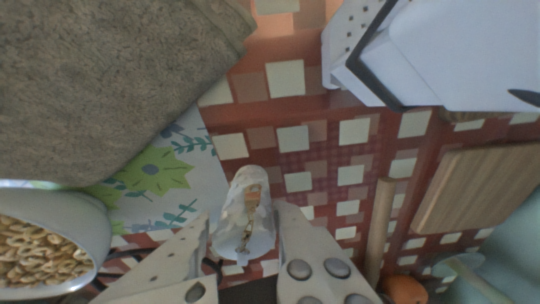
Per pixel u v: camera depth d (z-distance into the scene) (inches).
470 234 12.06
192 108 4.98
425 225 8.22
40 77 2.81
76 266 5.00
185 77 3.79
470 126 6.20
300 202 12.36
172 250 2.17
